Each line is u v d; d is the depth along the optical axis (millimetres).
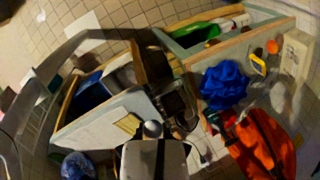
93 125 571
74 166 515
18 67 804
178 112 482
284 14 588
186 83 1351
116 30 1101
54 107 1092
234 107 814
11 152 106
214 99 642
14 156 117
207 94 596
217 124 617
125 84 1252
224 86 541
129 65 1207
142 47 1286
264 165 485
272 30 492
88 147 671
